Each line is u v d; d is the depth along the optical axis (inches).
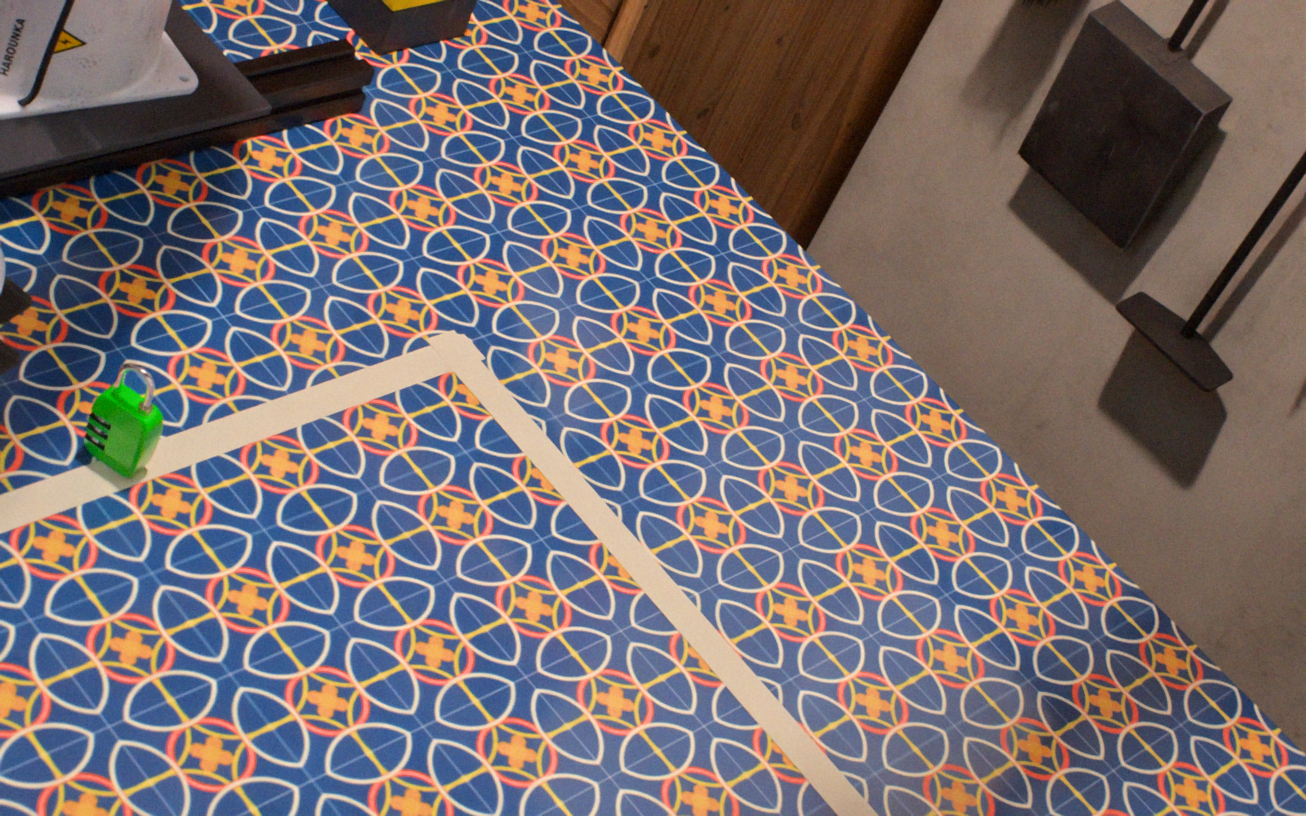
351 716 40.07
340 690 40.38
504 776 40.37
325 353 46.02
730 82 70.80
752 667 44.29
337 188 49.63
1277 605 73.24
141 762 37.90
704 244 52.90
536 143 53.25
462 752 40.40
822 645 45.38
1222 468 73.17
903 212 79.03
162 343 44.60
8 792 36.63
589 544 44.99
